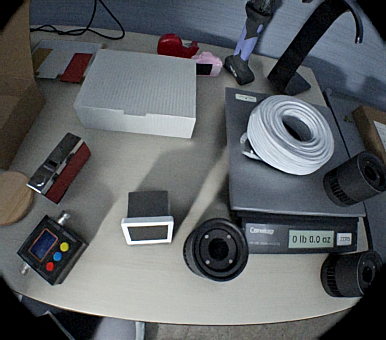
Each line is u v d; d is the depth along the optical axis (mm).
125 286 278
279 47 615
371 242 419
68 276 270
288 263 327
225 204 364
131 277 285
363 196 297
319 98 568
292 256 334
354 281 247
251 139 373
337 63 632
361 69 633
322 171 383
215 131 444
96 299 262
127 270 289
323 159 328
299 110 379
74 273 274
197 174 386
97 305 259
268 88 548
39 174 275
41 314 658
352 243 340
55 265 247
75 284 267
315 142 345
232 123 408
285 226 330
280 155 326
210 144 425
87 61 478
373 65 606
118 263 292
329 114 475
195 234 248
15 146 343
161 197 312
